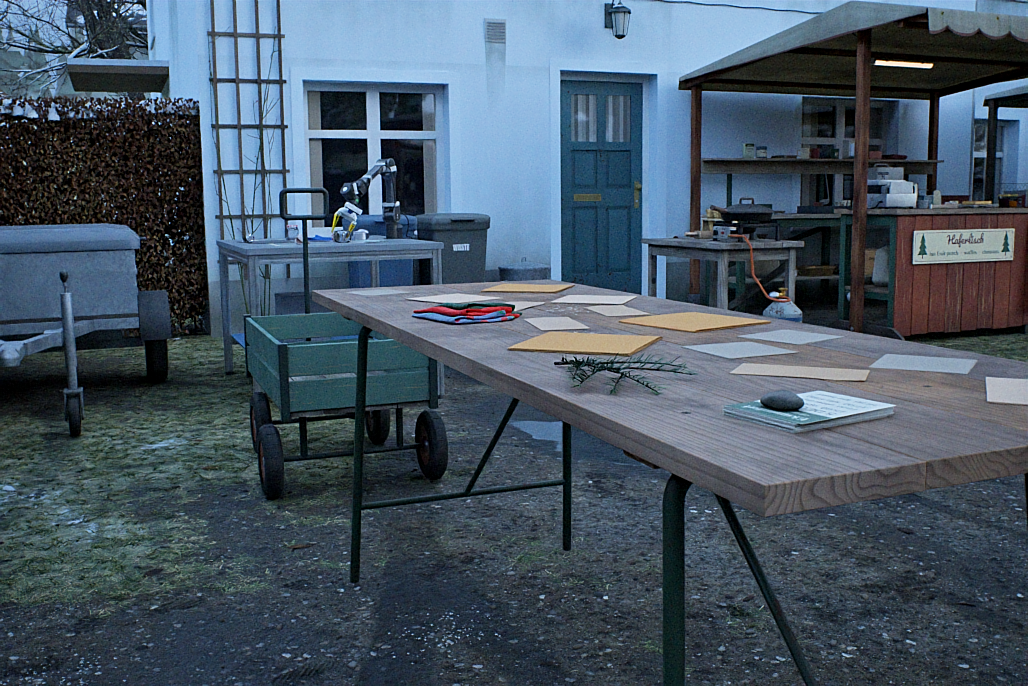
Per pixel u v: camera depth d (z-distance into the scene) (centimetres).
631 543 289.6
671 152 866.4
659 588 255.8
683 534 109.8
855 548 282.1
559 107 821.8
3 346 384.8
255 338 375.0
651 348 156.5
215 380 562.9
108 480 360.9
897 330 659.6
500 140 807.2
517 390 131.9
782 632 137.7
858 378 127.8
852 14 647.6
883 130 967.2
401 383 335.2
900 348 153.3
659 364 141.5
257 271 461.3
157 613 242.9
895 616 235.7
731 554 279.3
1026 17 618.2
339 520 313.7
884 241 965.4
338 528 306.0
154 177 732.5
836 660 213.9
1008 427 100.4
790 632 137.2
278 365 320.9
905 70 853.2
